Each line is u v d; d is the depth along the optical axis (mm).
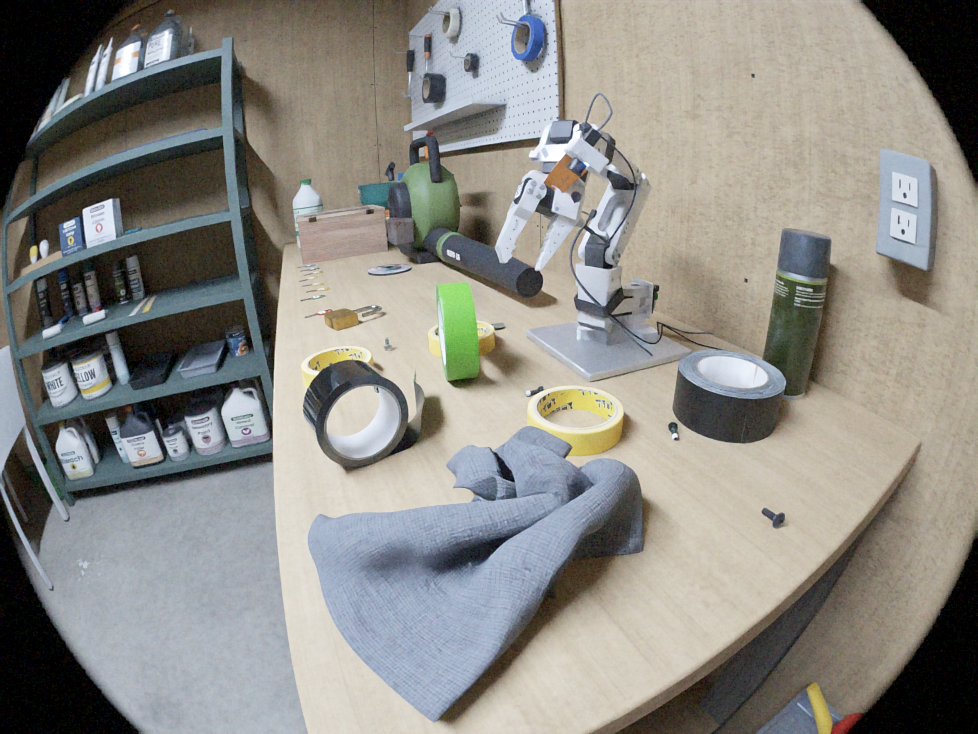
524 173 1121
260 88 1626
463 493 366
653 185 726
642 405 485
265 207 1846
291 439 442
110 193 1469
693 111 597
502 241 454
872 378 428
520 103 1007
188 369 1574
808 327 435
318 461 408
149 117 1431
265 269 1947
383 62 1808
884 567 404
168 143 1223
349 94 1809
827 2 300
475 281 1014
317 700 192
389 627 242
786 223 508
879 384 419
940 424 332
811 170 448
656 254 762
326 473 391
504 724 185
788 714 464
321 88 1745
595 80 781
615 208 591
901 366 386
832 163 416
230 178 1381
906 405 383
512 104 1043
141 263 1661
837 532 276
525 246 1202
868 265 408
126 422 1520
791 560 263
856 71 326
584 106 835
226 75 1223
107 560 1198
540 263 468
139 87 1151
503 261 458
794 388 466
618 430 417
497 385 544
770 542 283
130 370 1694
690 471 374
